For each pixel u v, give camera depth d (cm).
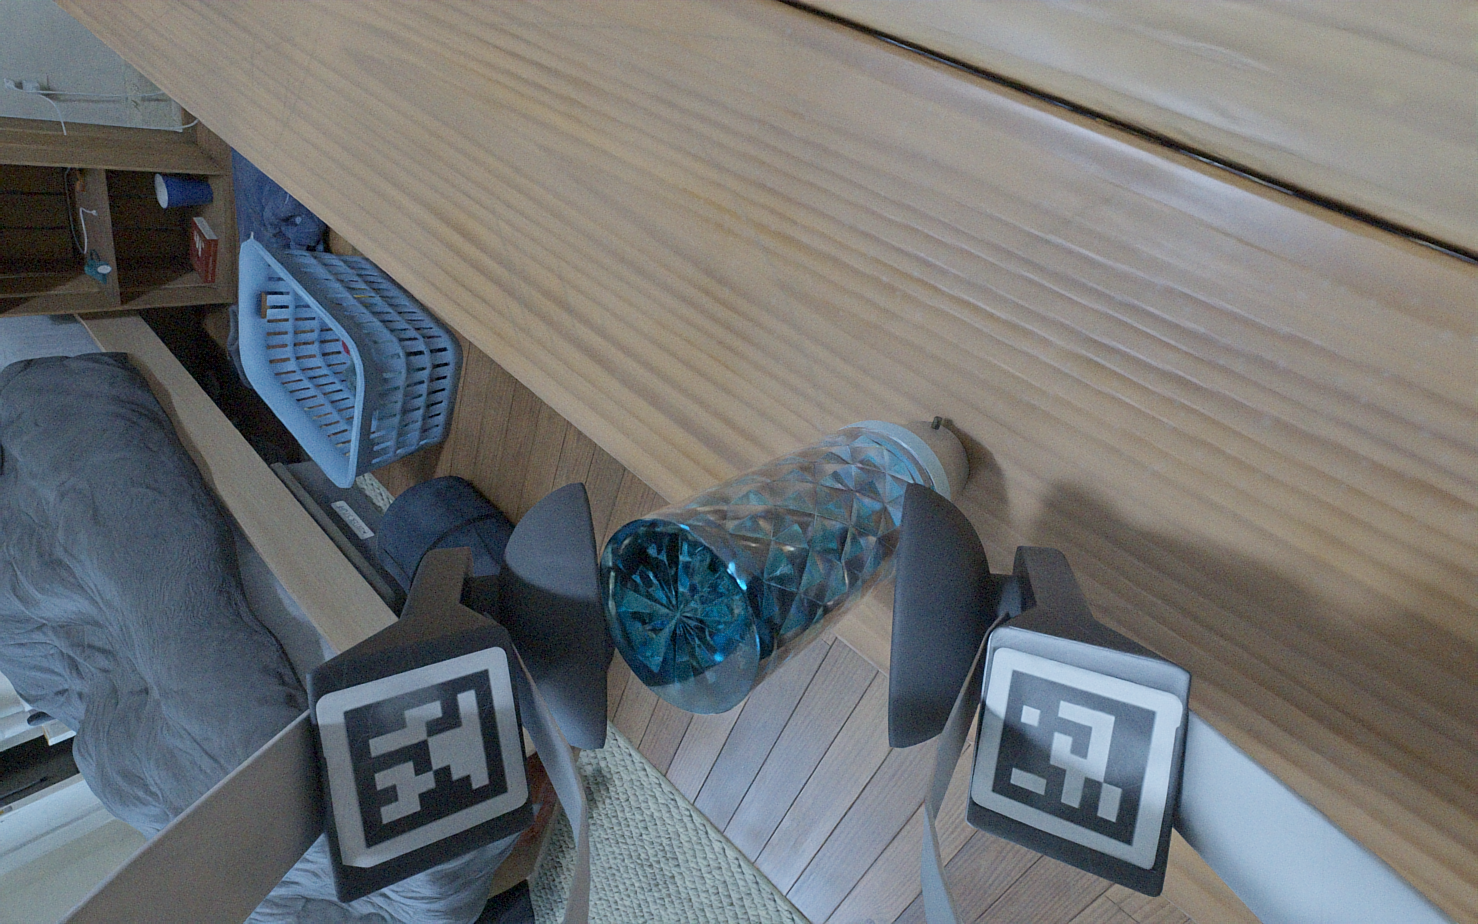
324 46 29.7
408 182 28.4
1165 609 15.5
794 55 17.6
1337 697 14.0
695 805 148.2
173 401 194.4
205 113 38.0
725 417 21.6
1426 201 11.7
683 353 22.0
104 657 173.4
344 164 31.0
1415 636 13.1
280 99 32.9
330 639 151.0
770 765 132.0
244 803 6.0
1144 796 7.0
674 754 148.4
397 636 7.4
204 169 204.2
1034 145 14.9
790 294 19.3
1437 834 13.6
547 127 23.2
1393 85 11.6
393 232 29.9
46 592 168.9
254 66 33.7
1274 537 14.0
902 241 17.1
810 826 129.7
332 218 32.6
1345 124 12.0
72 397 178.4
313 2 29.5
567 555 9.5
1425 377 12.2
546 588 9.4
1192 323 14.0
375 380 141.8
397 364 145.1
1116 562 15.9
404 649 7.2
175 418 189.4
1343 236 12.4
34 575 168.7
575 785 6.4
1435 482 12.4
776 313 19.7
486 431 160.6
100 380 183.1
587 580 9.3
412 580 148.7
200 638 136.8
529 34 22.7
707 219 20.3
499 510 165.1
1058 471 16.2
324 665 6.8
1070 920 103.3
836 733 120.7
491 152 25.1
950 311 16.8
